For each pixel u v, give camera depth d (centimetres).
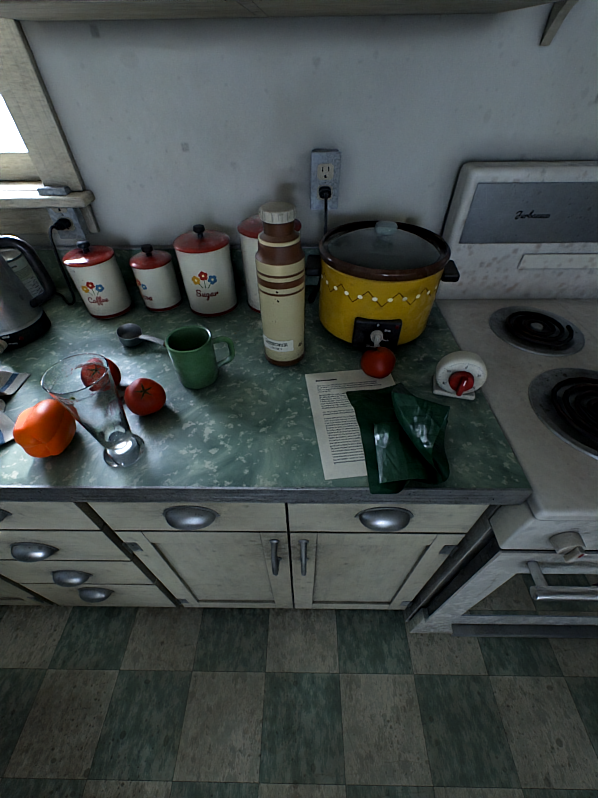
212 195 79.2
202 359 60.2
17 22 59.5
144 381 58.0
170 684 104.6
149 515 62.9
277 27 60.2
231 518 63.3
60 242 87.3
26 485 50.7
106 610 118.7
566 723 97.6
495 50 61.9
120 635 113.6
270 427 58.0
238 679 105.3
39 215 81.3
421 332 71.7
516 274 83.3
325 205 69.4
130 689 103.9
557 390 62.6
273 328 62.7
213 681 105.0
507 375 67.3
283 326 62.0
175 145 72.5
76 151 73.5
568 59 62.6
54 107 68.4
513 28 60.0
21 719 99.5
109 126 70.4
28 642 112.5
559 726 97.2
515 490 49.1
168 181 77.3
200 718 99.2
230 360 66.4
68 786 90.3
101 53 62.8
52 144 71.2
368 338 67.4
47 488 50.3
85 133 71.3
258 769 92.0
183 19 59.7
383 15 59.1
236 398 63.0
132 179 77.1
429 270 59.1
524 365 69.3
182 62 63.5
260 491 50.2
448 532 66.4
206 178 76.8
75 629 114.9
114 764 93.0
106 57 63.2
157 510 61.4
